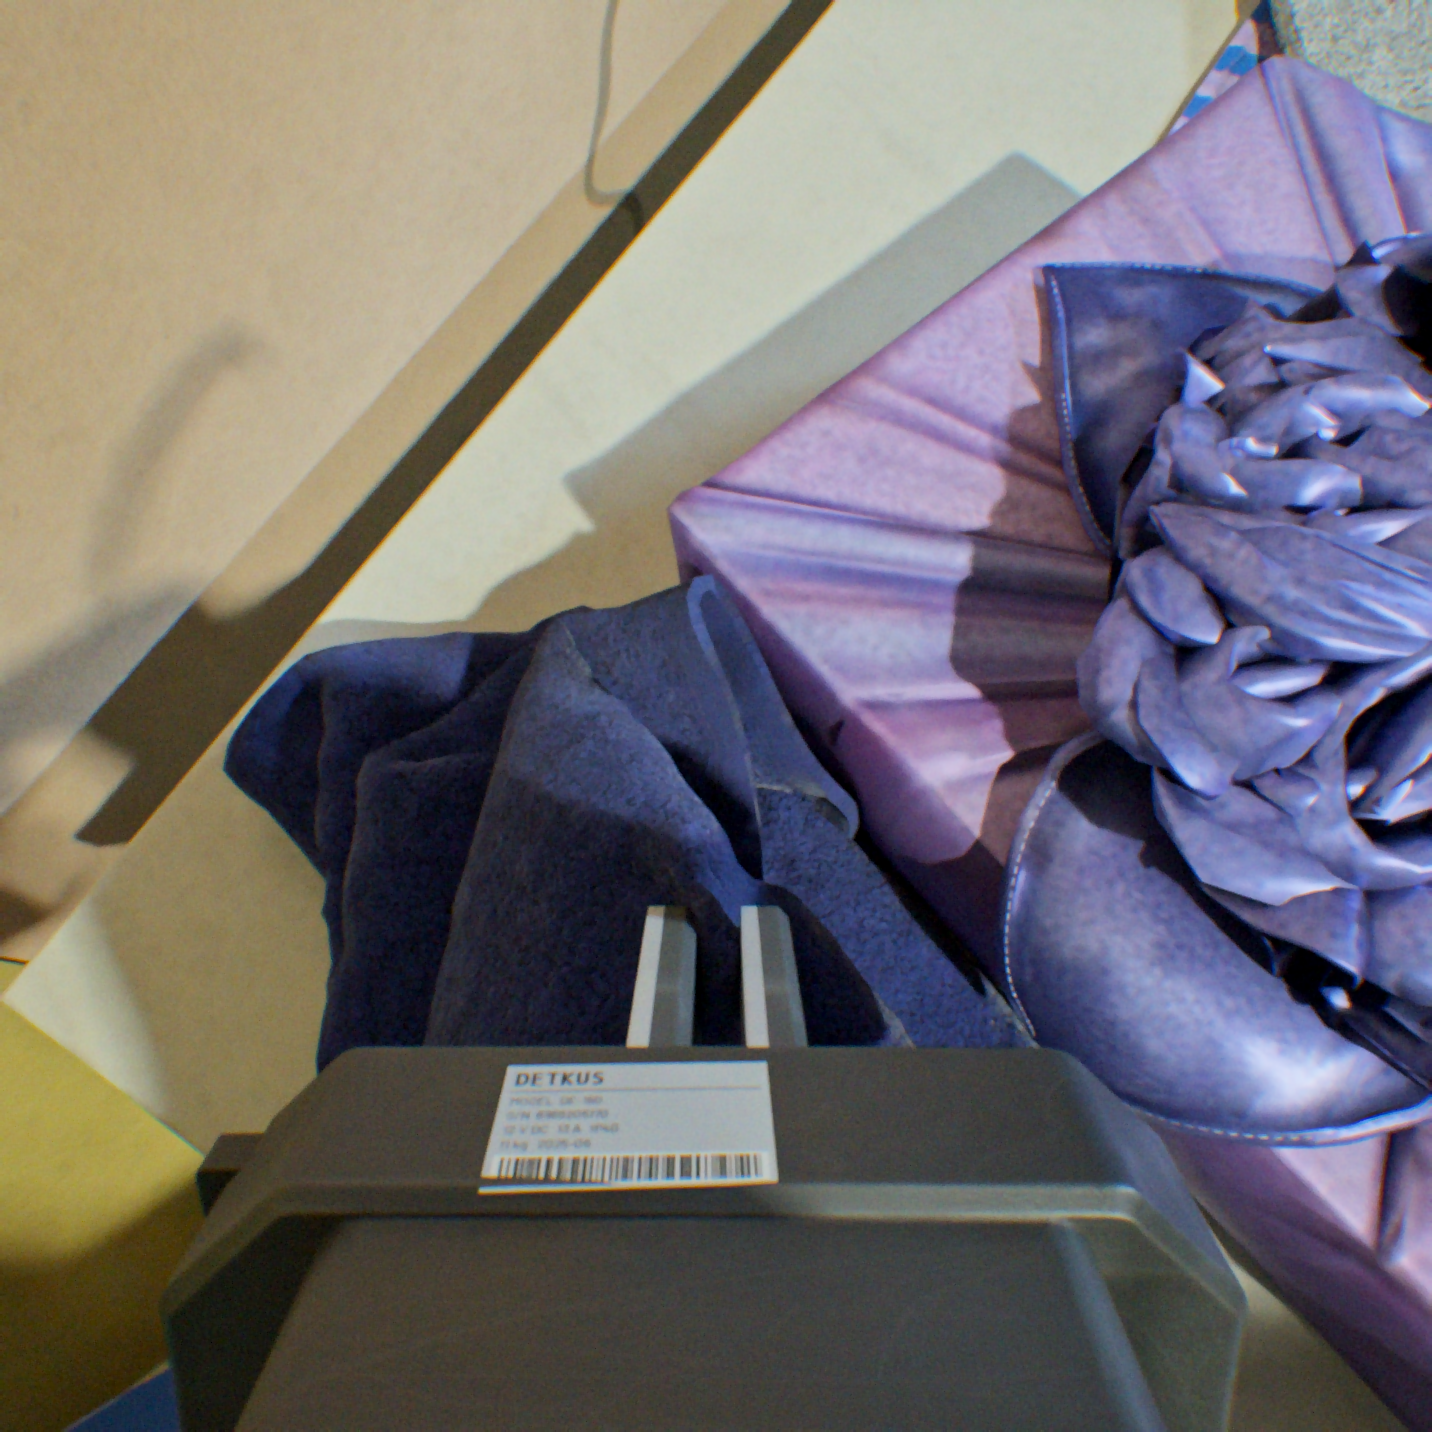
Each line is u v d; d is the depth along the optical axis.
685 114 0.523
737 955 0.184
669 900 0.198
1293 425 0.195
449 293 0.431
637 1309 0.097
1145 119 0.396
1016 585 0.235
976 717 0.225
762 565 0.241
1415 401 0.190
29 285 0.278
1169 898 0.198
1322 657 0.175
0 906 0.385
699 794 0.250
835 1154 0.112
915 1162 0.111
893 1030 0.207
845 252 0.375
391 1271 0.101
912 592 0.236
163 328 0.319
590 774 0.212
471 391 0.481
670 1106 0.118
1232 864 0.179
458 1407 0.089
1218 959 0.193
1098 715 0.189
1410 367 0.193
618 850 0.201
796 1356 0.093
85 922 0.292
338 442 0.418
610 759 0.213
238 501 0.385
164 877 0.297
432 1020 0.226
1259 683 0.179
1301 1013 0.190
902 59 0.410
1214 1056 0.189
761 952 0.173
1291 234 0.268
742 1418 0.088
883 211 0.382
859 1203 0.107
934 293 0.368
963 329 0.262
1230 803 0.182
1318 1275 0.210
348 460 0.429
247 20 0.295
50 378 0.295
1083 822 0.206
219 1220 0.116
